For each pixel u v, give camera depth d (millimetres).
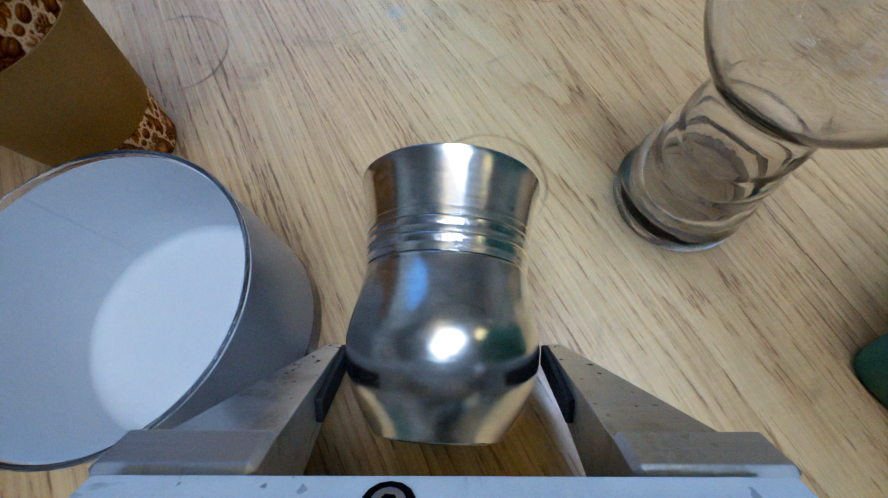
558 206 199
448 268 122
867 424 161
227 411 97
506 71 230
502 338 117
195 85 233
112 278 177
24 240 140
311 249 195
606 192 201
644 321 178
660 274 185
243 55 240
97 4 258
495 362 114
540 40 237
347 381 173
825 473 156
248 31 246
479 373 112
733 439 81
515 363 118
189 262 184
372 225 142
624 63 229
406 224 129
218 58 239
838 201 195
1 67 135
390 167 137
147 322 175
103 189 148
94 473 74
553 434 163
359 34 243
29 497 161
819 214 193
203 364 168
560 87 224
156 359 169
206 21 250
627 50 232
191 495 62
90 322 171
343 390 172
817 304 178
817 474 156
